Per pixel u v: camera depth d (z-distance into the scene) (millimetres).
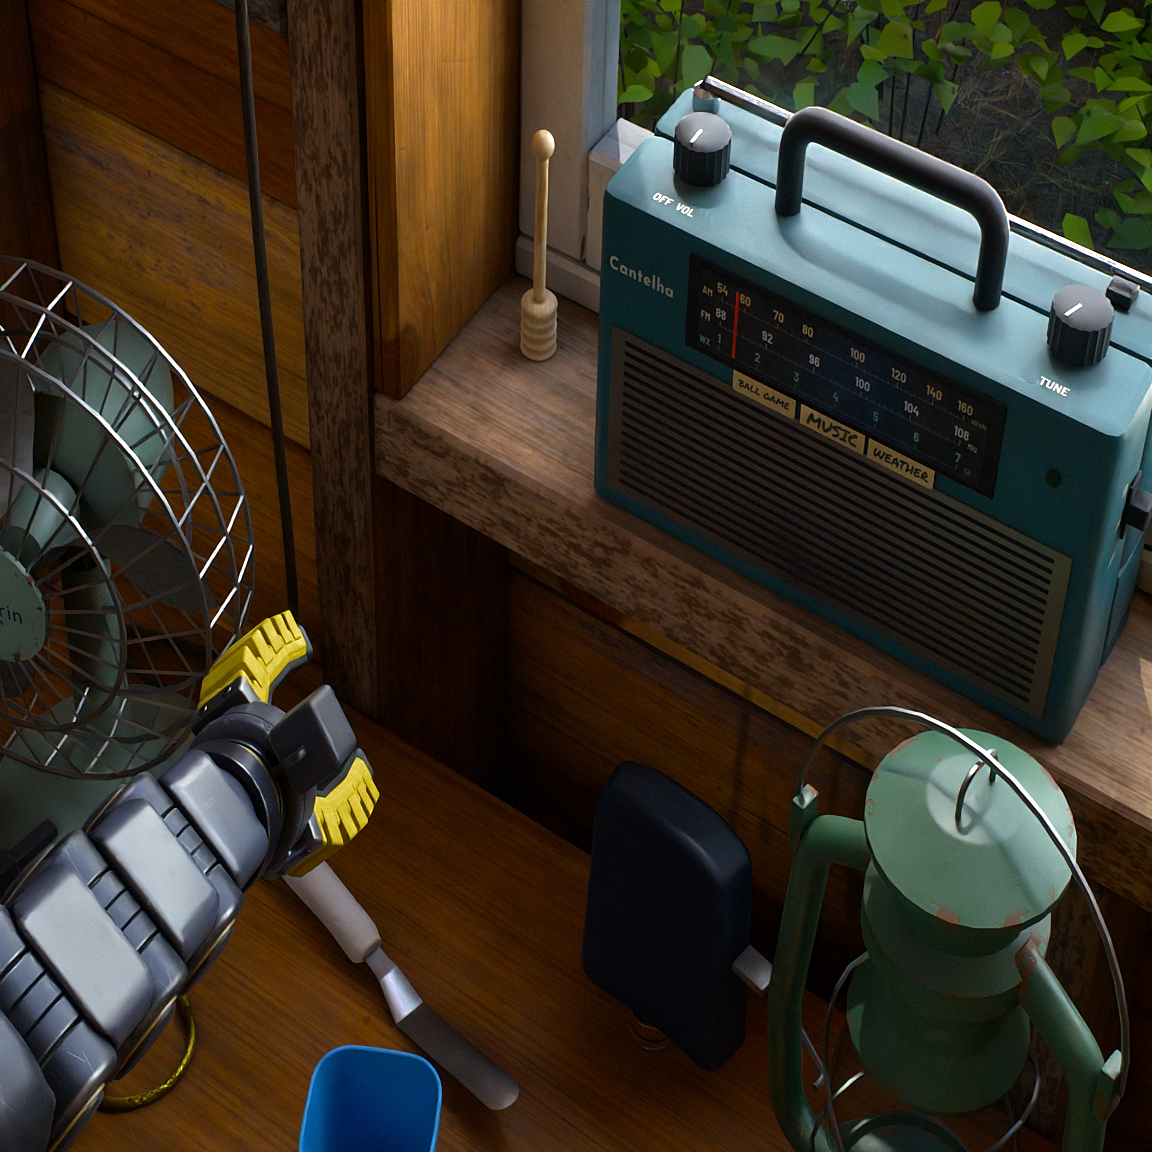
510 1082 1143
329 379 1212
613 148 1198
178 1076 1162
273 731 832
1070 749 1054
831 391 1027
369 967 1213
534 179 1227
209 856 761
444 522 1335
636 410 1104
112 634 1188
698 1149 1147
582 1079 1172
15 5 1441
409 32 1090
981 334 993
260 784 816
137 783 753
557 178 1217
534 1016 1196
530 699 1488
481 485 1182
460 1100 1162
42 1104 624
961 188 982
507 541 1191
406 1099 1066
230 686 863
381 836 1270
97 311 1564
